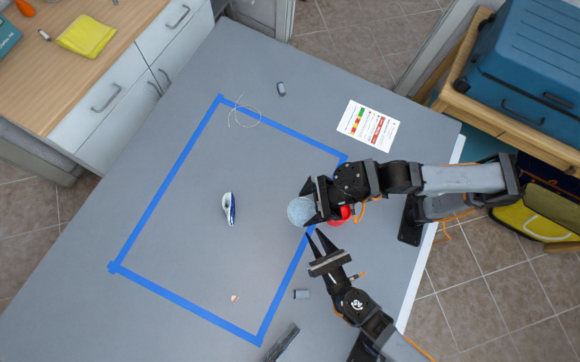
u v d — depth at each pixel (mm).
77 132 1052
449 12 1419
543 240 1759
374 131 1134
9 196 1674
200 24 1387
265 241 981
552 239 1626
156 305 900
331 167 1078
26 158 1376
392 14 2292
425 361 599
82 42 1008
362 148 1110
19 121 920
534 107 1059
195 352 871
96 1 1076
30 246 1605
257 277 946
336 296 670
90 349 853
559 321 1700
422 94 1820
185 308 903
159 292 911
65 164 1611
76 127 1038
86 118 1058
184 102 1110
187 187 1015
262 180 1043
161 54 1247
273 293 935
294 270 961
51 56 996
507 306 1703
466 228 1823
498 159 634
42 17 1039
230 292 927
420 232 1020
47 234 1629
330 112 1145
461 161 1600
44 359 838
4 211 1648
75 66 991
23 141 1336
